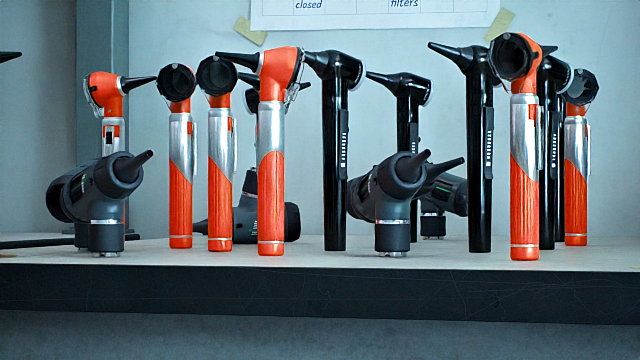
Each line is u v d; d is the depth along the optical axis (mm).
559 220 1493
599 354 976
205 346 1056
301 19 1802
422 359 1010
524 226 1065
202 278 1005
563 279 934
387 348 1018
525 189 1065
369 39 1779
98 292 1027
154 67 1860
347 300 975
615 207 1694
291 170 1807
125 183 1108
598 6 1701
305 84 1611
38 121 1906
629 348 970
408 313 963
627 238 1622
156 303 1014
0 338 1103
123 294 1021
